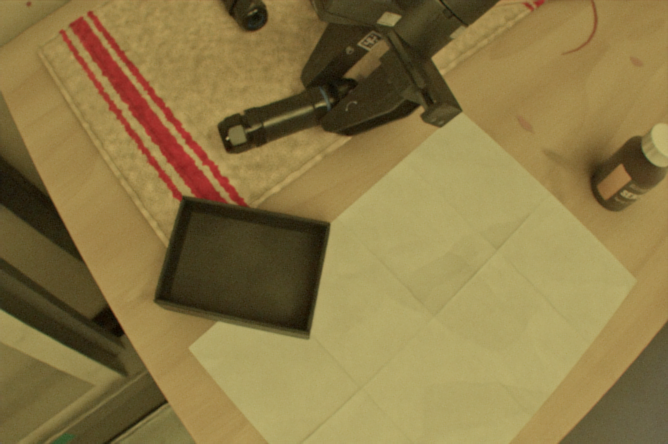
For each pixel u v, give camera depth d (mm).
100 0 474
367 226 386
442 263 376
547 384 343
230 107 419
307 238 377
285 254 373
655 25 464
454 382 346
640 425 1149
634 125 419
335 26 376
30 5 447
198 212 381
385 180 399
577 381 343
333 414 340
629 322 357
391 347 355
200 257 371
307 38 444
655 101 429
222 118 415
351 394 344
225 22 452
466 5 301
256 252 373
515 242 381
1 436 617
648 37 458
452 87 430
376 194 395
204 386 347
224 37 446
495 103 424
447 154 407
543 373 346
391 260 377
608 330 356
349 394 344
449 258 377
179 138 409
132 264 377
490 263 375
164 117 417
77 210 393
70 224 389
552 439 330
